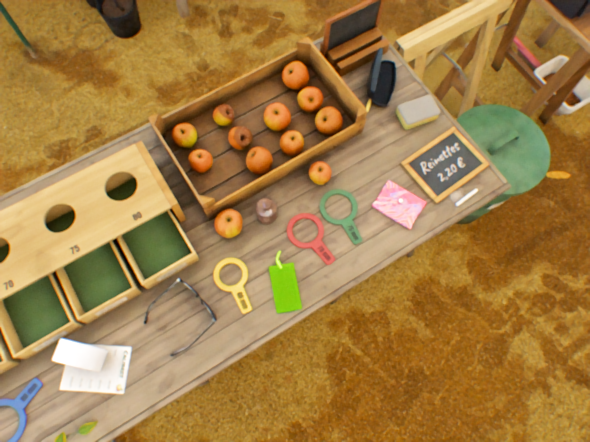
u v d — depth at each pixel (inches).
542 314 77.31
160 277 46.17
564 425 71.54
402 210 50.44
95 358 41.78
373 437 70.38
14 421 42.91
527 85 92.88
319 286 47.83
